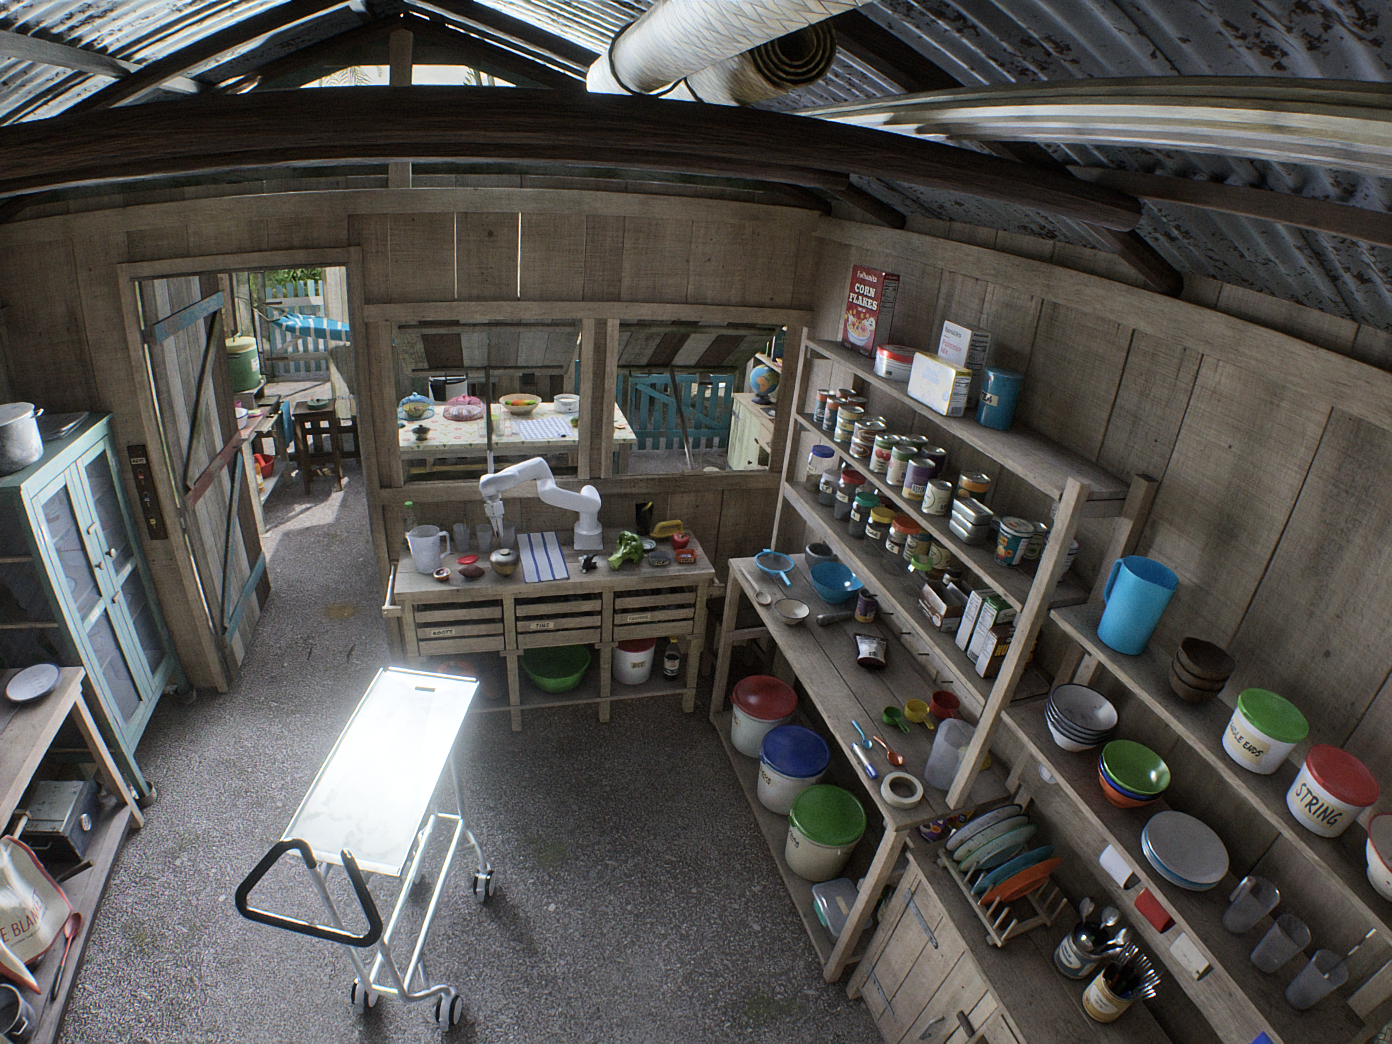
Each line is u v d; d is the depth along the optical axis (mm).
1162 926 1169
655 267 2831
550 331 2989
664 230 2766
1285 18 487
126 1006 1704
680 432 6455
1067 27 758
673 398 6303
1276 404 1118
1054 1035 1277
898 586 2155
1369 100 341
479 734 3171
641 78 788
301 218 2352
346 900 2287
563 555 3073
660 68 704
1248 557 1204
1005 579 1644
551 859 2595
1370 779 840
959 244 1982
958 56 1029
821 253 2963
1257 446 1170
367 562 4415
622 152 1921
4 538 1978
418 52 2185
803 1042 1985
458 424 4630
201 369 2948
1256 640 1186
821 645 2486
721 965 2241
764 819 2769
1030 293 1718
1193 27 612
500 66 2256
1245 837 1177
